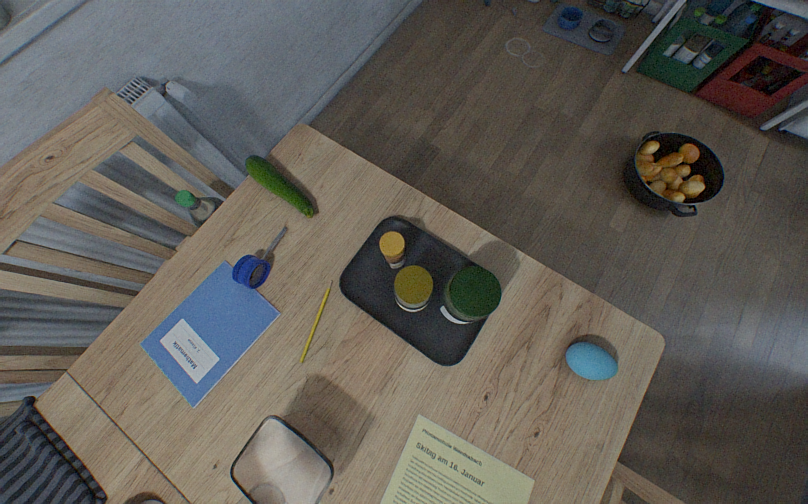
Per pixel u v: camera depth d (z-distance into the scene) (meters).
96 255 0.926
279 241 0.591
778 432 1.070
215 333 0.536
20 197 0.484
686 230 1.317
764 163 1.400
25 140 0.747
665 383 1.134
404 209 0.600
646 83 1.574
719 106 1.510
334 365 0.514
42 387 1.016
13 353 0.573
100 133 0.516
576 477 0.449
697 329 1.188
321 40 1.365
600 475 0.449
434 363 0.508
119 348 0.540
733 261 1.265
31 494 0.464
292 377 0.511
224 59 1.047
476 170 1.458
